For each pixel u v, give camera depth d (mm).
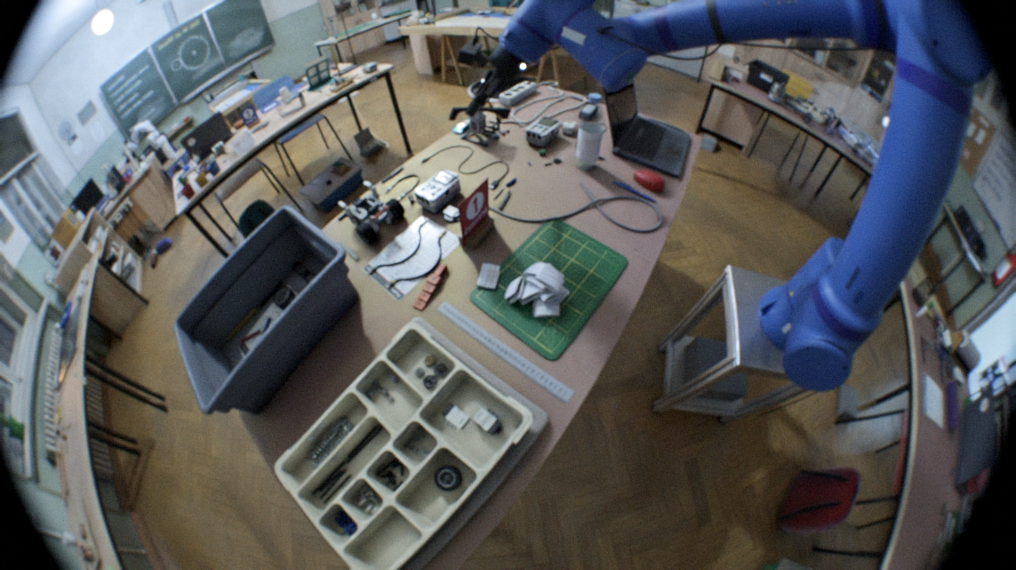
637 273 634
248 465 963
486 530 372
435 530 337
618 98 844
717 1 304
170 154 1901
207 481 869
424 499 393
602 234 705
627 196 770
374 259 703
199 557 585
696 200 1779
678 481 898
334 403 455
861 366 955
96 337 1128
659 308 1355
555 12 409
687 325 993
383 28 4786
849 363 300
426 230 746
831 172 1573
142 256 1970
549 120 933
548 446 449
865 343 1023
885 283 217
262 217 1535
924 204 125
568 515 883
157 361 1255
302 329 521
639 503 875
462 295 631
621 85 464
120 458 759
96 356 1092
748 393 1052
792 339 415
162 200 1981
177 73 2344
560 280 564
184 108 2796
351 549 324
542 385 511
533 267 603
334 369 544
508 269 658
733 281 718
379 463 414
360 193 2012
